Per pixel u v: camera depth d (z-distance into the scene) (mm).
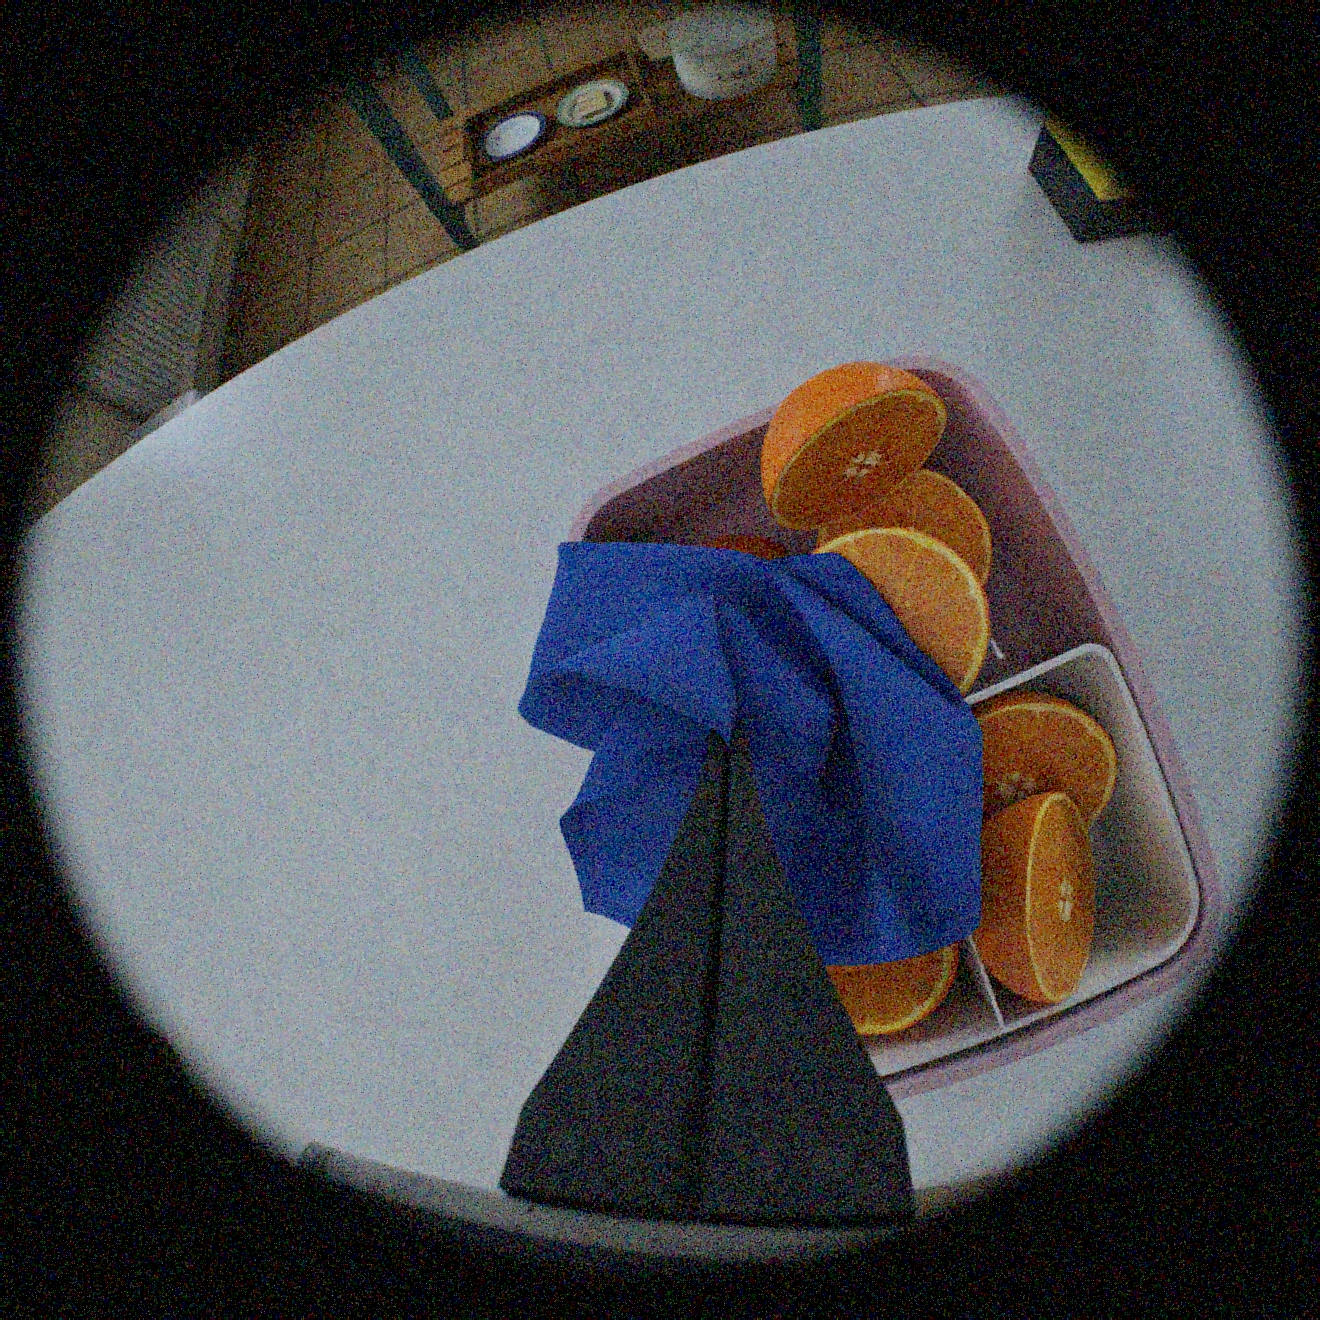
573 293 316
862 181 283
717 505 253
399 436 331
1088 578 167
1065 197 239
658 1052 74
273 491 354
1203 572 214
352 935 290
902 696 149
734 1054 71
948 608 170
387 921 286
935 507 211
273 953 303
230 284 1780
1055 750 177
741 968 85
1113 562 226
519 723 283
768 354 280
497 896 273
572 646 199
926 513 212
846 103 1266
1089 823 181
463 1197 60
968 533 207
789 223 289
